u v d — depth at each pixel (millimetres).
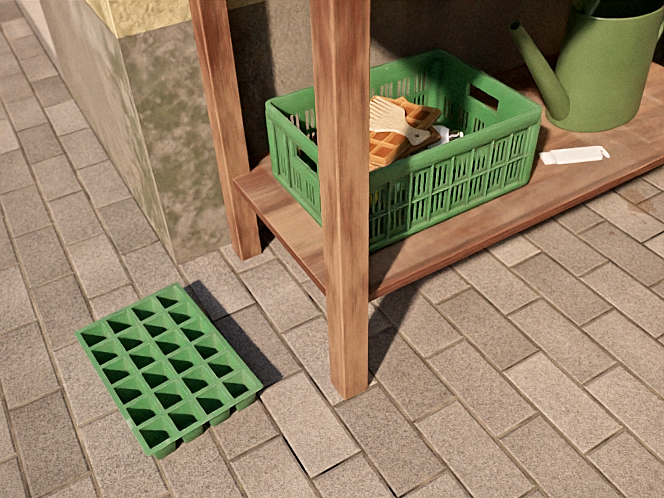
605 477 1019
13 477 1053
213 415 1073
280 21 1215
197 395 1103
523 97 1143
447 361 1202
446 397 1143
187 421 1116
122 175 1666
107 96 1398
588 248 1418
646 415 1100
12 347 1262
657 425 1085
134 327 1224
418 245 1115
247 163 1277
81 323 1303
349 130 785
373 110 1232
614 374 1166
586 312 1280
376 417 1117
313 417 1122
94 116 1729
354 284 965
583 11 1228
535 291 1327
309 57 1295
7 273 1421
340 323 1011
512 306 1299
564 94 1304
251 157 1334
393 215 1076
